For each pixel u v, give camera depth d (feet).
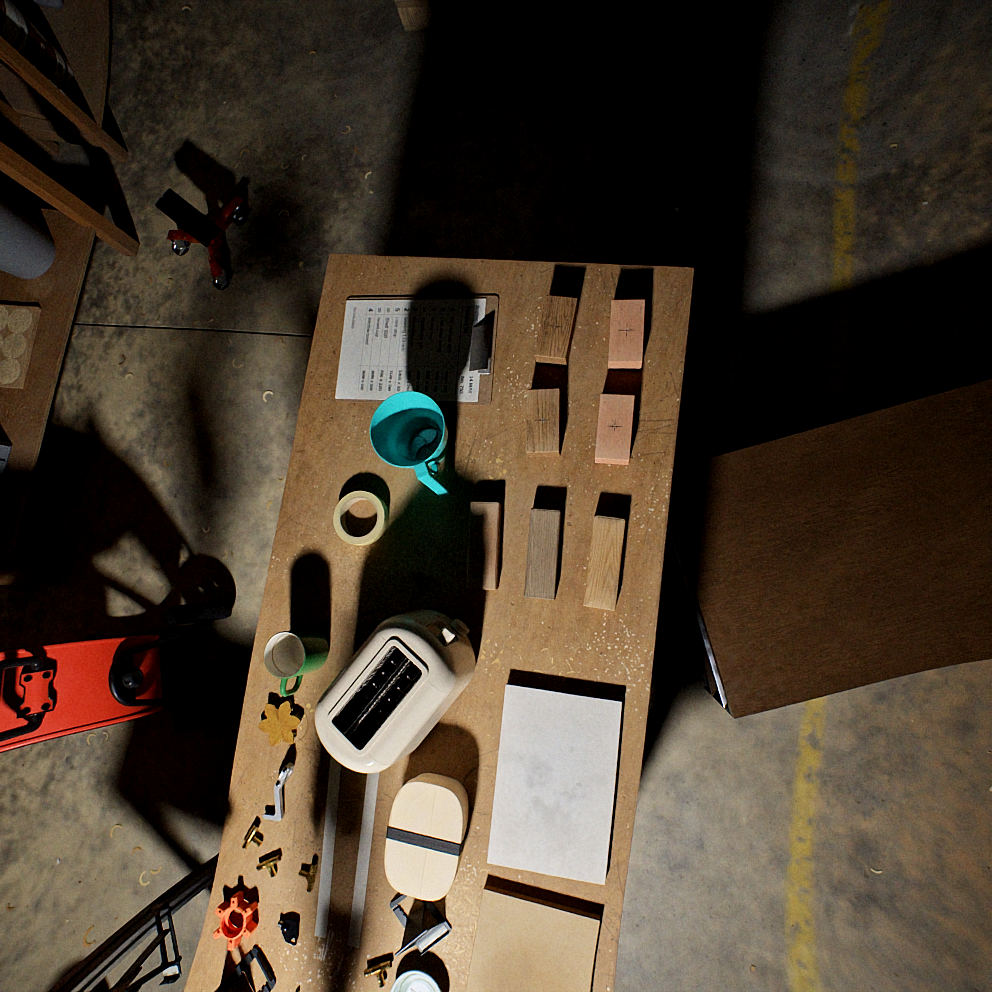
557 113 7.203
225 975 3.496
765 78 6.785
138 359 7.753
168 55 8.515
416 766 3.490
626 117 7.026
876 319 6.126
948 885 5.275
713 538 4.698
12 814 7.013
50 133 8.142
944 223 6.157
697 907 5.551
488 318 3.855
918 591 4.361
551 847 3.228
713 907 5.527
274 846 3.564
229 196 7.914
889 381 6.005
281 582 3.832
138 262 8.027
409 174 7.440
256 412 7.288
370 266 4.087
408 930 3.221
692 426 6.302
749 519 4.672
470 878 3.332
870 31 6.642
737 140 6.725
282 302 7.474
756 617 4.548
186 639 6.974
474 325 3.859
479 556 3.529
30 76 7.313
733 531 4.680
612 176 6.932
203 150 8.142
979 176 6.179
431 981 3.235
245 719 3.728
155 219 8.097
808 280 6.322
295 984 3.412
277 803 3.544
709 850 5.615
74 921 6.664
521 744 3.347
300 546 3.848
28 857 6.886
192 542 7.163
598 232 6.850
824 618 4.457
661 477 3.501
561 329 3.624
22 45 7.658
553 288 3.816
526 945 3.165
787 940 5.390
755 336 6.332
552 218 6.983
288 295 7.475
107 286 8.063
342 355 3.999
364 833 3.474
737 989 5.407
